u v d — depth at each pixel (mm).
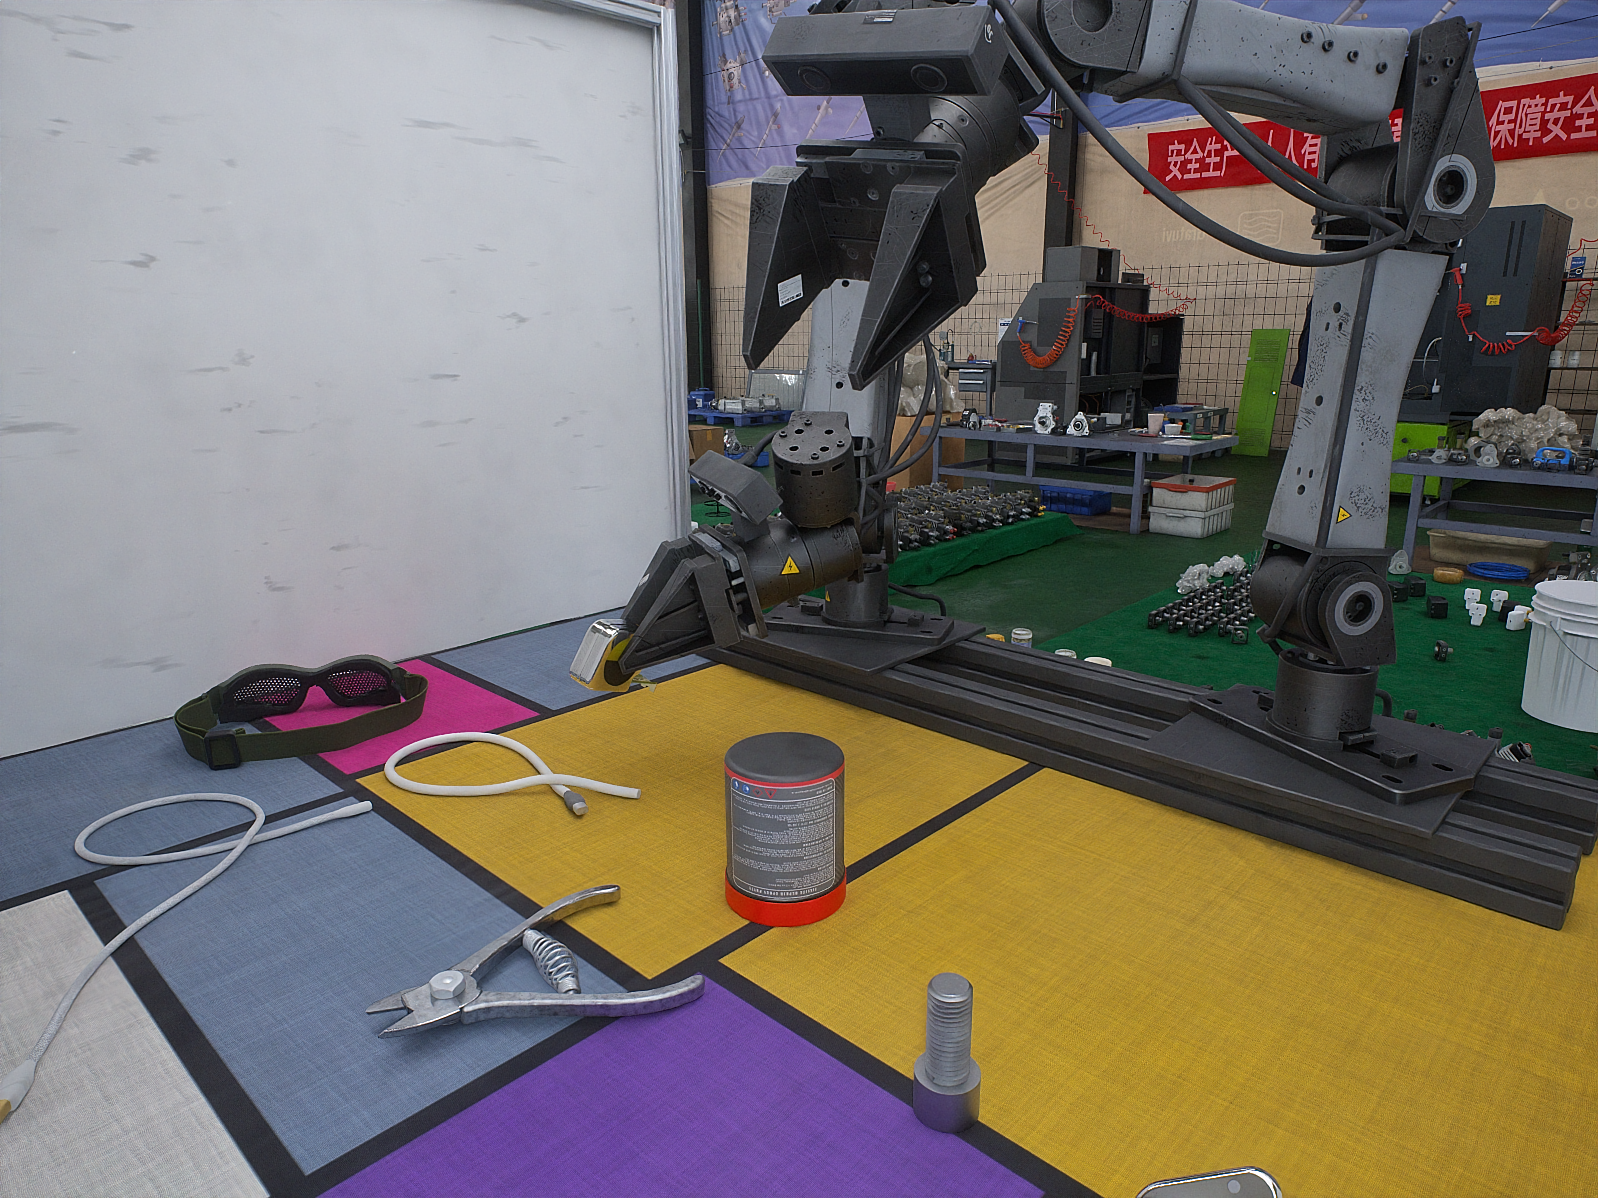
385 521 1064
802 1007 533
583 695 990
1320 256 548
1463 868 628
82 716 893
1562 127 8241
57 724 879
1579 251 8376
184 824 736
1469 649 3442
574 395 1205
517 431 1160
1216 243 10300
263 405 961
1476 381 6597
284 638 1013
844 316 876
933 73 481
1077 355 8549
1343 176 658
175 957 580
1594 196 8244
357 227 993
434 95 1024
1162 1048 501
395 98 998
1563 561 5357
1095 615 4422
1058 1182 423
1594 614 2670
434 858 686
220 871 665
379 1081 483
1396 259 632
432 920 614
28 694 860
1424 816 636
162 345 891
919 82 491
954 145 498
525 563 1198
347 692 970
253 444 959
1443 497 5570
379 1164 435
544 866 675
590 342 1208
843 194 537
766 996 542
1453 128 605
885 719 924
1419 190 611
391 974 563
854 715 934
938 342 12783
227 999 543
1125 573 5168
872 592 1005
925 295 524
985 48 467
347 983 555
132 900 638
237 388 940
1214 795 732
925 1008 531
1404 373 653
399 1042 509
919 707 907
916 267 521
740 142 14331
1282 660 732
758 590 773
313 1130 453
